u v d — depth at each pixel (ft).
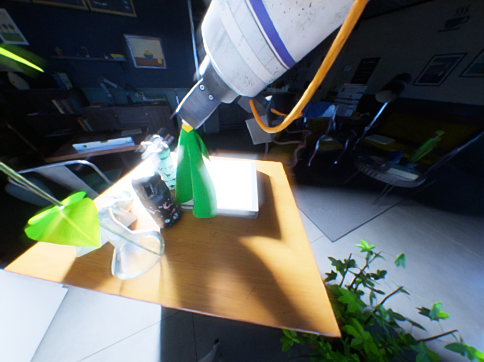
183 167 1.089
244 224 1.244
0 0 4.759
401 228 4.478
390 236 4.227
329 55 0.214
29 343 2.162
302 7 0.267
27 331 2.170
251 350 2.343
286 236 1.158
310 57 14.983
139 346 2.337
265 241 1.116
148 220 1.248
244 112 12.628
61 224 0.431
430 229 4.465
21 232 3.967
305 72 15.621
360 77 11.327
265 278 0.903
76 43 6.059
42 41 5.668
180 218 1.278
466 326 2.593
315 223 4.525
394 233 4.317
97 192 3.406
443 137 6.299
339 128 9.637
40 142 7.505
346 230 4.333
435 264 3.559
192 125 0.566
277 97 12.987
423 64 8.278
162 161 1.345
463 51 6.976
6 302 2.015
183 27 7.071
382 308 1.660
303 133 8.045
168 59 7.626
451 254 3.783
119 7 5.897
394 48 9.233
